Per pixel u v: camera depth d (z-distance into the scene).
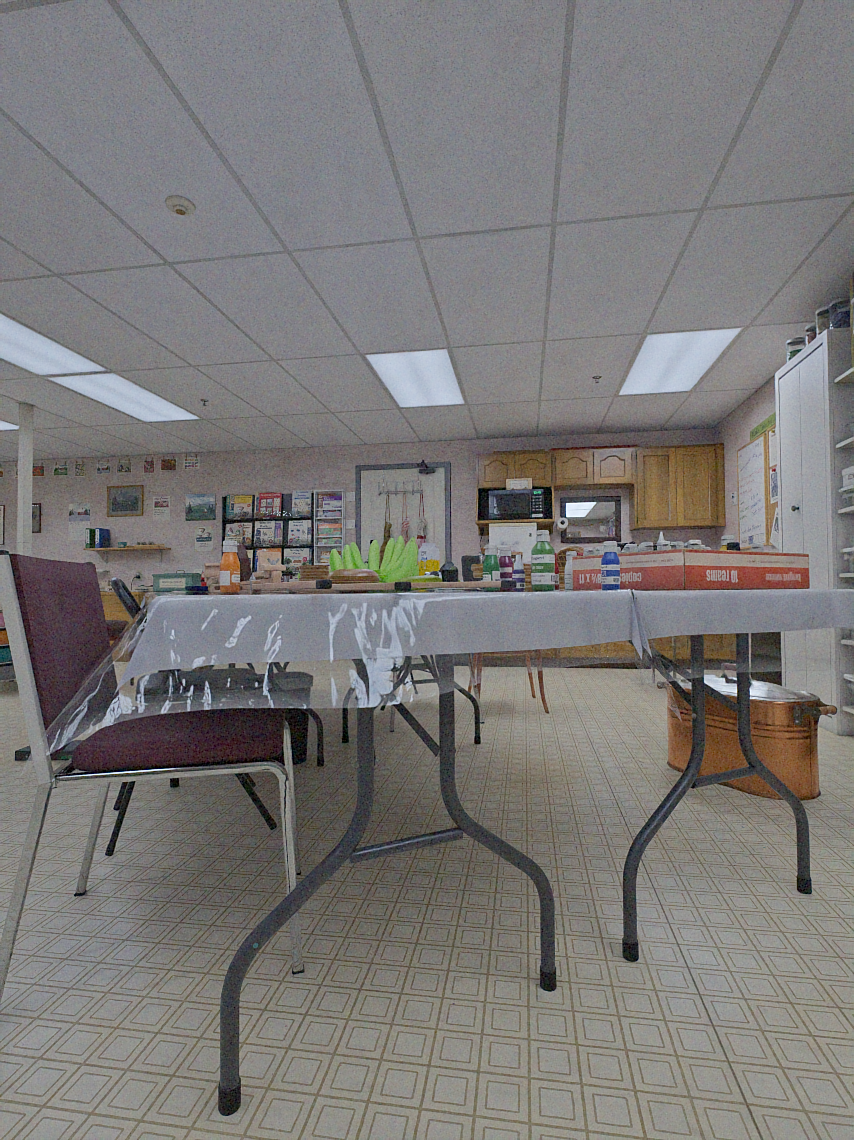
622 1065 0.920
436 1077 0.900
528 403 5.040
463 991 1.092
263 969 1.159
